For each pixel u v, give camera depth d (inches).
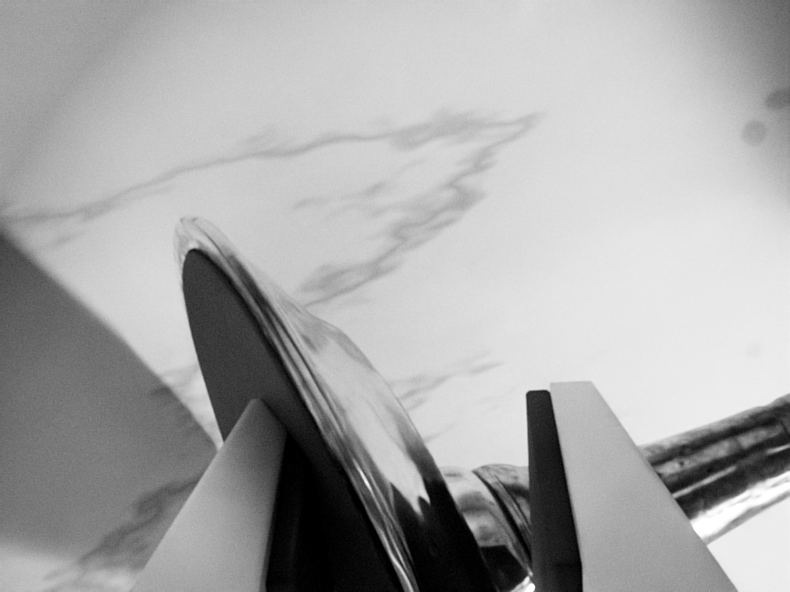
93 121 7.14
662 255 7.85
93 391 7.50
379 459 5.25
